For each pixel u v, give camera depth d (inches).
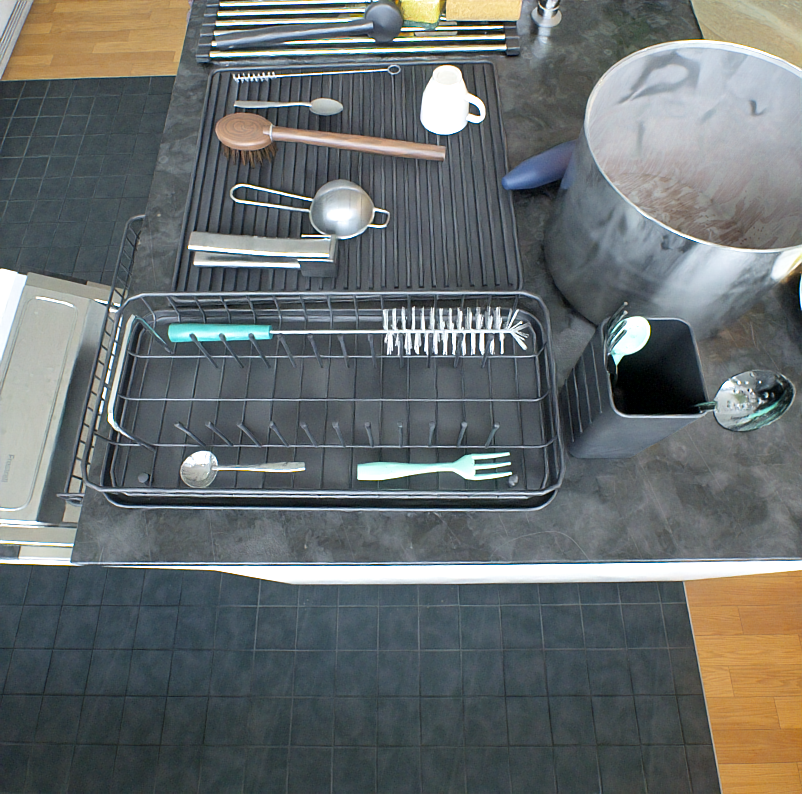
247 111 26.16
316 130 25.33
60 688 48.40
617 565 28.67
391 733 46.48
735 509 18.46
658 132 21.91
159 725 47.11
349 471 19.20
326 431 19.78
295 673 48.46
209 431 19.89
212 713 47.38
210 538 18.53
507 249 22.48
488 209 23.36
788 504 18.47
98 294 44.38
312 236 21.55
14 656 49.49
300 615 50.32
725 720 46.16
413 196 23.89
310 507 18.31
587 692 47.29
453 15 27.19
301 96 26.46
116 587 51.64
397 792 44.83
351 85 26.43
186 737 46.72
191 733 46.83
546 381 19.90
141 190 70.44
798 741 45.39
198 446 19.68
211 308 22.04
